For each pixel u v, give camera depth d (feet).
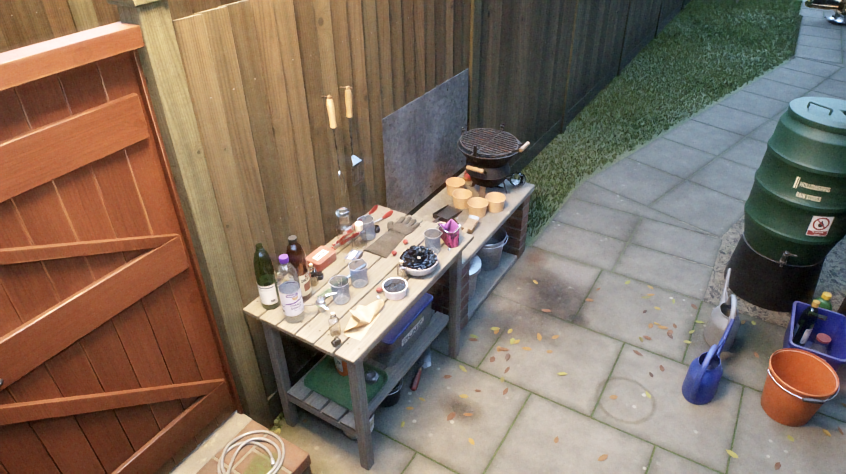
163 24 5.233
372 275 7.798
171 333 6.718
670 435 8.416
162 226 6.185
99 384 6.041
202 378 7.381
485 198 10.940
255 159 6.822
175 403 7.086
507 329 10.315
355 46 7.856
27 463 5.551
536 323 10.442
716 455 8.120
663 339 10.072
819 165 9.043
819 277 11.479
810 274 10.240
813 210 9.368
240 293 7.320
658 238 12.663
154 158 5.860
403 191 9.966
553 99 15.845
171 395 6.897
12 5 7.096
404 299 7.382
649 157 15.954
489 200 10.693
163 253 6.210
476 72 11.113
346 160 8.455
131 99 5.378
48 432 5.664
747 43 25.201
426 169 10.463
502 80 12.470
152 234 6.110
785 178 9.496
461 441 8.377
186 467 7.444
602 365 9.581
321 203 8.232
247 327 7.463
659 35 26.012
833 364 8.768
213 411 7.633
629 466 8.000
